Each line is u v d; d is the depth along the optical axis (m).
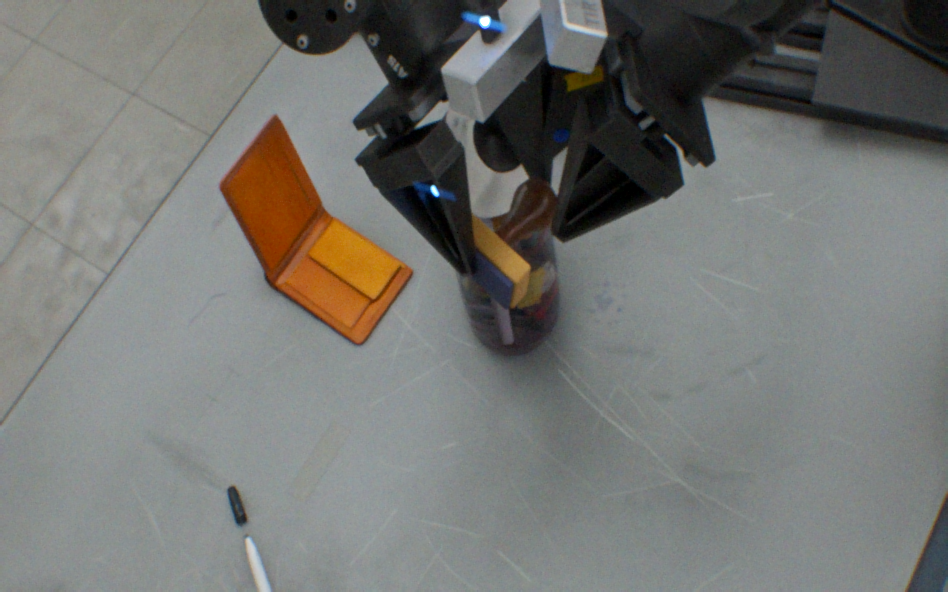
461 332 1.088
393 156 0.785
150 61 2.643
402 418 1.058
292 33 0.715
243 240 1.170
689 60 0.733
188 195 1.205
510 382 1.059
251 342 1.116
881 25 1.116
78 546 1.046
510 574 0.979
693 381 1.033
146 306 1.151
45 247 2.450
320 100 1.236
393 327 1.101
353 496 1.031
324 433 1.062
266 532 1.027
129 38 2.686
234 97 2.557
